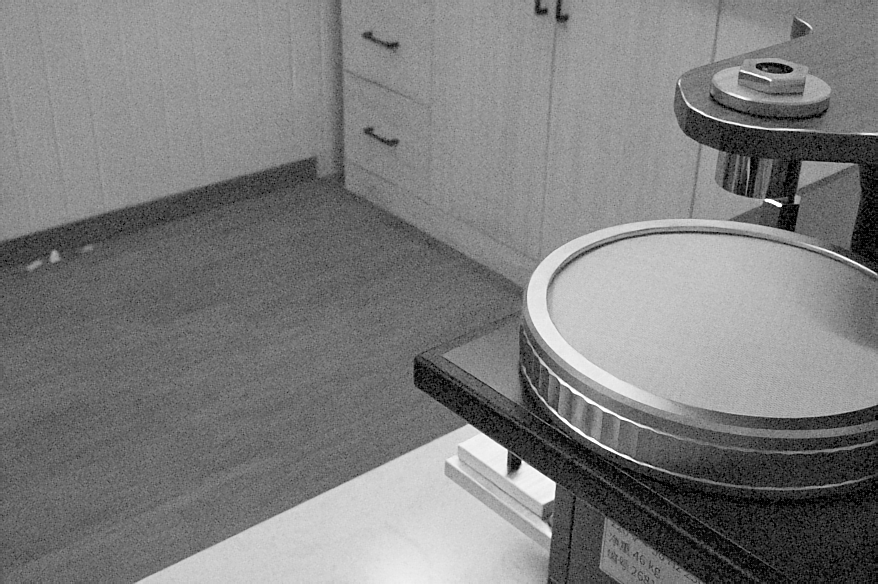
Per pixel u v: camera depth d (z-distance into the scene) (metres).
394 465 0.662
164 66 2.835
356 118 3.085
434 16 2.698
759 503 0.355
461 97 2.711
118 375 2.369
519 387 0.409
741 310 0.413
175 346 2.473
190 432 2.203
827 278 0.437
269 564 0.587
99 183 2.845
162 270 2.774
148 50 2.790
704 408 0.358
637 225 0.466
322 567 0.586
